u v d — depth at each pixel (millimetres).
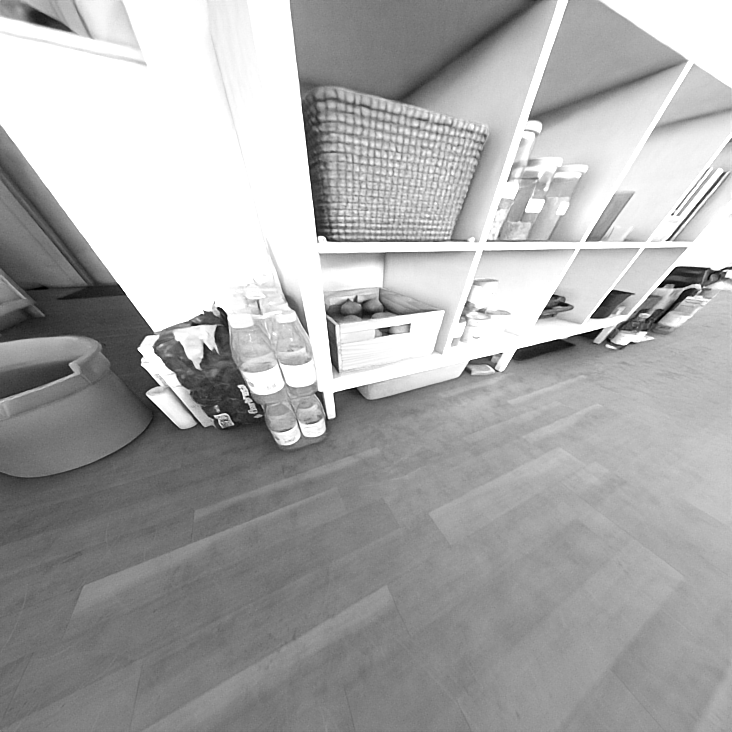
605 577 380
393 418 698
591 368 977
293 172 291
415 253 654
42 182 1794
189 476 525
